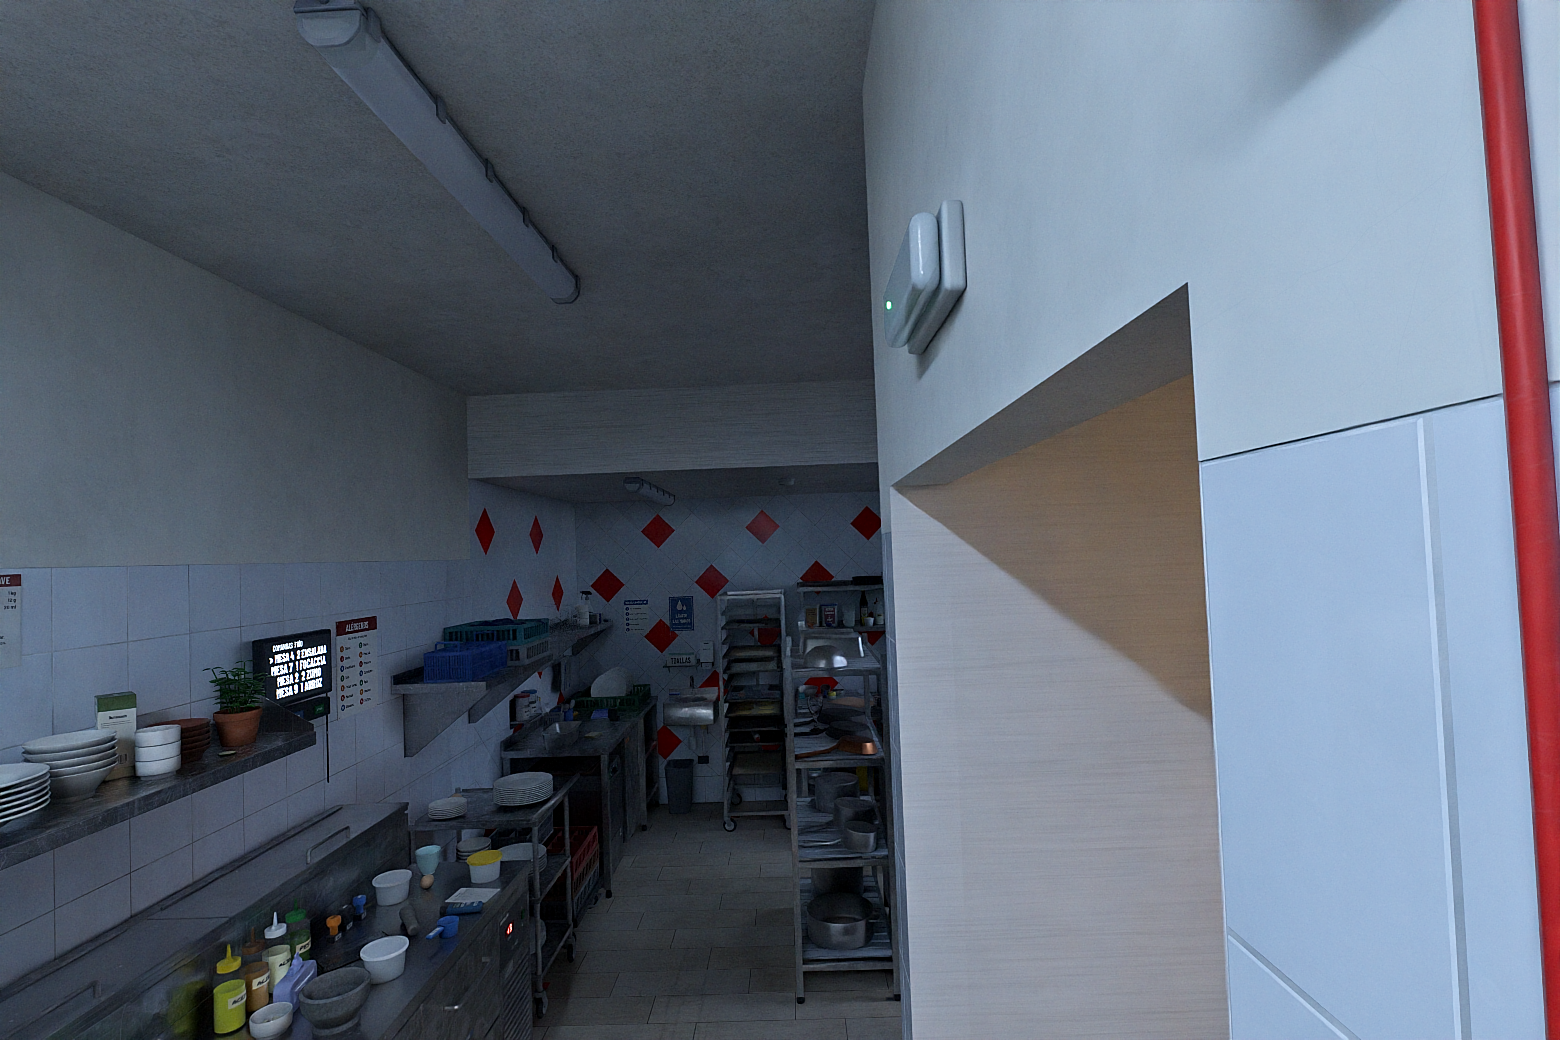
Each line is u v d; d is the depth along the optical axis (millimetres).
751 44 1353
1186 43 318
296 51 1322
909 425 1084
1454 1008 203
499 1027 2419
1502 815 188
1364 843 235
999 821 1302
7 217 1674
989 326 643
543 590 5224
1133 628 1309
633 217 2024
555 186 1840
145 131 1540
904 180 1045
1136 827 1297
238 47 1305
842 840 3383
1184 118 323
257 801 2389
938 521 1321
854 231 2166
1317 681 254
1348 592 238
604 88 1464
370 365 3144
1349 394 234
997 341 621
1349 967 243
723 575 6024
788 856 4834
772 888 4378
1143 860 1295
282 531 2559
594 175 1794
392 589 3252
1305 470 256
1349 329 233
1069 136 450
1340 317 237
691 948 3738
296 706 2472
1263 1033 290
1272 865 282
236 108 1477
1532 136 173
